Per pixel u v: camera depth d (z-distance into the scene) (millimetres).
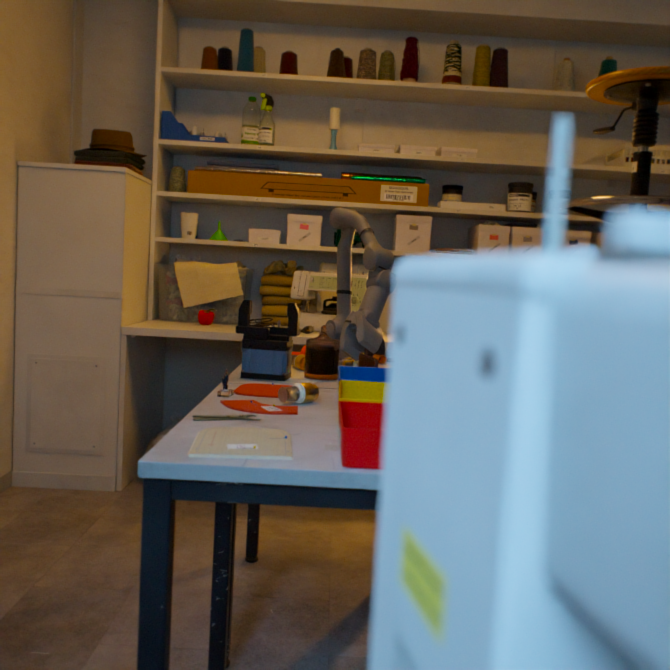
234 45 3518
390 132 3562
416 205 3327
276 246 3319
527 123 3565
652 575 128
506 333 173
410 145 3568
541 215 3319
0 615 1910
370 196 3321
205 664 1730
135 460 3193
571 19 3247
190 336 2938
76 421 2967
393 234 3564
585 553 151
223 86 3453
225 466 949
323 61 3529
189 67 3525
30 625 1867
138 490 3029
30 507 2748
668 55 3543
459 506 199
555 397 163
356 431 960
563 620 174
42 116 3099
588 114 3564
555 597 173
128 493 2982
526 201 3340
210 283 3264
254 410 1312
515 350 168
